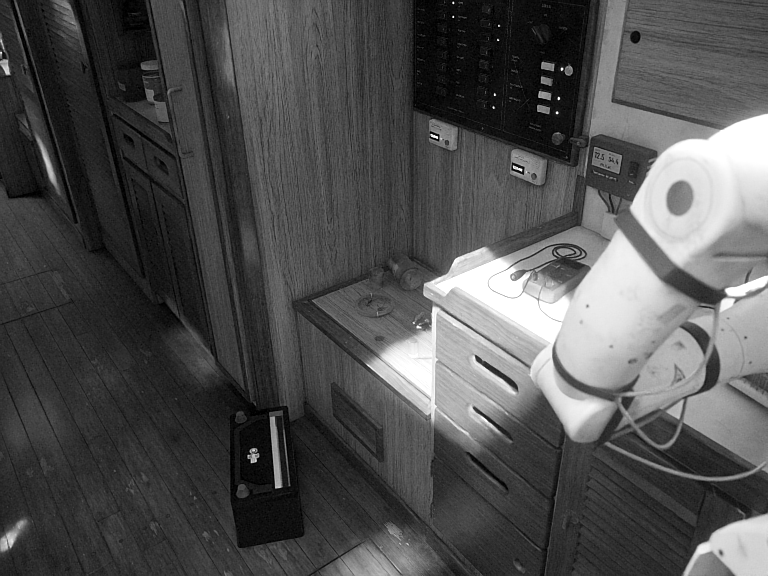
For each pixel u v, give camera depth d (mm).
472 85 1788
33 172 3919
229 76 1638
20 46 2972
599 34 1455
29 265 3278
